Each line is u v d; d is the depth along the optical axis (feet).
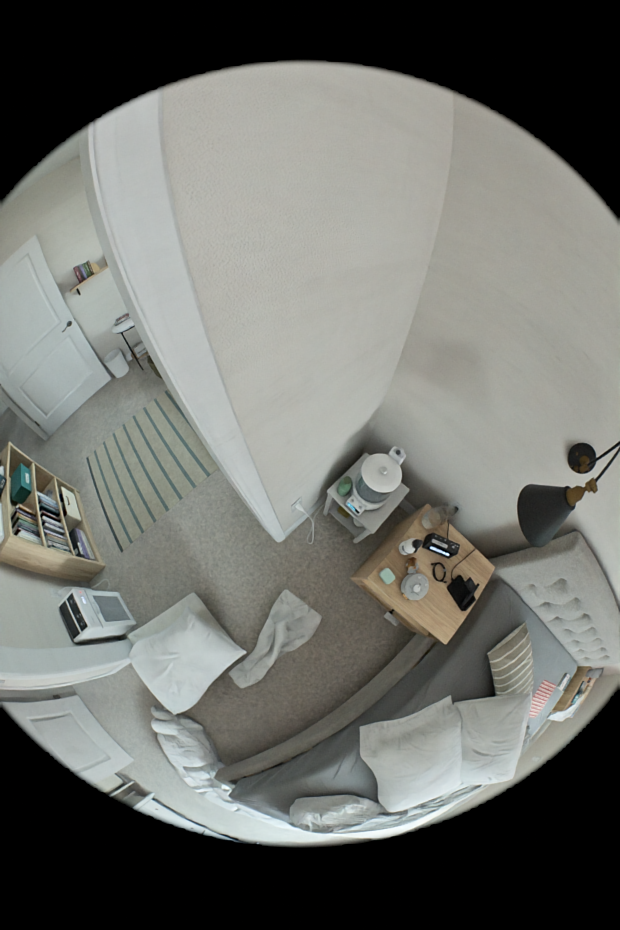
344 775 1.268
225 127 0.206
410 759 1.127
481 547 3.632
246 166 0.399
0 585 1.247
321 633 3.869
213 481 5.382
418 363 2.635
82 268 3.680
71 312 4.604
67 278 3.671
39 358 4.257
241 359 1.121
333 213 0.774
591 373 0.955
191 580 4.319
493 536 3.219
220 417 1.216
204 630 3.115
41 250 2.036
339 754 1.617
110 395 6.872
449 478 3.417
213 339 0.922
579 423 1.286
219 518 4.978
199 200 0.434
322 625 3.949
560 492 1.128
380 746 1.498
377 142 0.438
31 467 3.337
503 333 1.571
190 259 0.596
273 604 4.156
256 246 0.719
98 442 5.939
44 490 3.964
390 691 2.595
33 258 1.953
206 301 0.769
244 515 5.018
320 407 2.129
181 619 3.103
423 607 2.616
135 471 5.469
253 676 3.274
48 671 0.960
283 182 0.526
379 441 4.303
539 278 0.931
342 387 2.181
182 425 6.117
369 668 3.447
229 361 1.074
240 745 2.384
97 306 5.288
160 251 0.471
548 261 0.748
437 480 3.678
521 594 2.642
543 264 0.809
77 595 2.643
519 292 1.181
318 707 3.029
